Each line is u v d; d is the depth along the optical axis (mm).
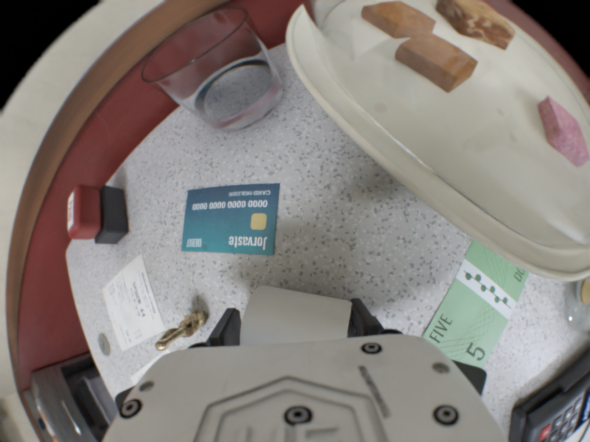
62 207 187
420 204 153
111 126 152
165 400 50
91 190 155
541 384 139
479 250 147
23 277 191
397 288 163
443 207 75
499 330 148
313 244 171
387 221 160
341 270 169
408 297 162
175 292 198
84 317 242
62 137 101
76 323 531
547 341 136
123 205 200
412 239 157
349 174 161
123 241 209
